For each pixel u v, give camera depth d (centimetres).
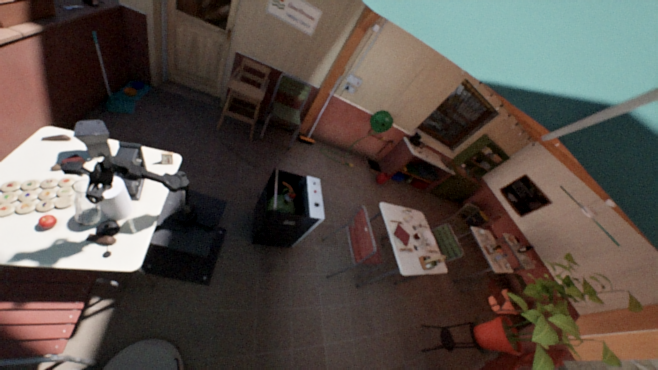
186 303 136.9
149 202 102.4
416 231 215.7
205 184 204.4
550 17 21.0
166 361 107.2
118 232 86.9
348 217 282.6
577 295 213.4
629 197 28.4
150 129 207.6
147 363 102.1
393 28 226.9
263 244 188.5
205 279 152.2
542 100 35.1
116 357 98.4
